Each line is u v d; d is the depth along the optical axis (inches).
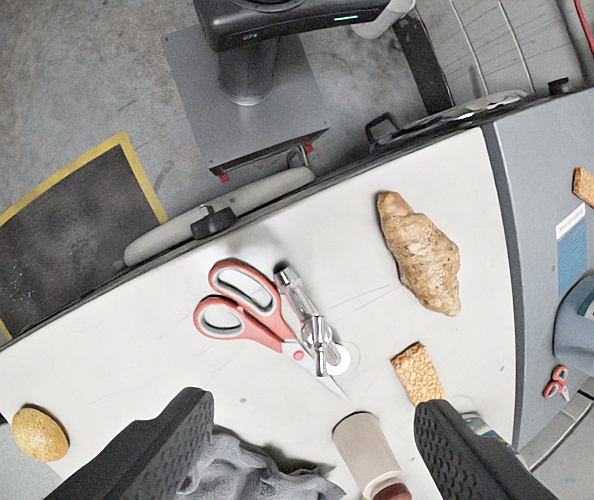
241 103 31.61
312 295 9.89
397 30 44.54
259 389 10.15
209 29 12.79
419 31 40.12
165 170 41.70
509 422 15.54
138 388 9.02
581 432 16.91
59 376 8.18
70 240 39.65
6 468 10.61
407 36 43.30
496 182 11.91
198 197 43.78
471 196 10.76
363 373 11.14
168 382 9.25
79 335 8.16
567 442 17.11
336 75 44.91
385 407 11.89
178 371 9.26
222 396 9.85
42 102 33.78
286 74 32.33
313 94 33.61
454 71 38.79
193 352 9.26
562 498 12.79
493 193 11.04
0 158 33.25
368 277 10.29
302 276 9.66
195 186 43.33
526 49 25.40
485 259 11.61
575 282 14.35
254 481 9.37
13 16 26.74
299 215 9.22
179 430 2.52
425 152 9.87
